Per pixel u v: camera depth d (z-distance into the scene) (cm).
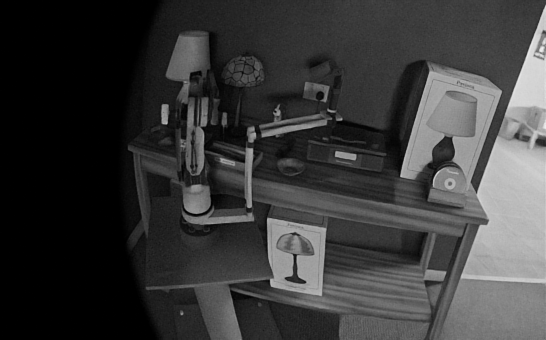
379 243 179.0
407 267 172.7
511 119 550.6
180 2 88.6
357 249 169.5
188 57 81.7
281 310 131.0
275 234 112.3
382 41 137.6
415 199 121.3
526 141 572.7
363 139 127.6
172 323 83.2
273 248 114.1
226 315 83.7
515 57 159.5
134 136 94.1
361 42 134.7
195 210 67.6
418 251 188.8
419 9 136.6
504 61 158.8
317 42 127.8
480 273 221.9
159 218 66.7
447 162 129.9
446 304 142.1
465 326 173.6
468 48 151.0
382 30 135.5
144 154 70.1
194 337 86.1
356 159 122.5
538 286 229.0
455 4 140.4
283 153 111.5
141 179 73.7
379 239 178.0
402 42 140.7
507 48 156.4
